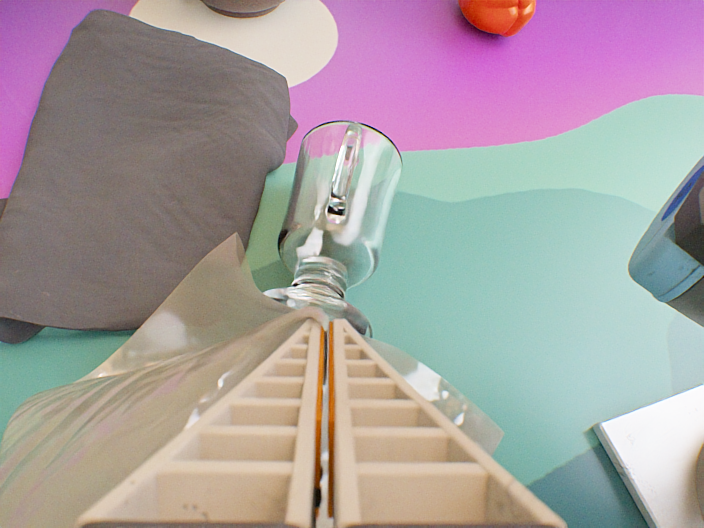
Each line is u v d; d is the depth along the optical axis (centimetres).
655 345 39.4
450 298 39.8
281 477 8.1
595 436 35.2
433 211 44.2
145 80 47.0
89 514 6.9
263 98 45.6
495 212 44.8
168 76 47.1
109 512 7.0
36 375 33.5
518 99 53.2
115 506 7.1
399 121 49.6
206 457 9.4
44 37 50.9
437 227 43.3
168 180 40.3
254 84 46.6
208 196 39.6
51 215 37.6
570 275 42.1
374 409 10.6
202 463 8.3
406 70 53.8
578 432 35.2
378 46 55.4
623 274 42.7
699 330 40.6
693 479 33.2
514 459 33.8
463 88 53.2
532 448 34.3
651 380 37.8
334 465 9.6
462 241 42.8
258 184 40.4
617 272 42.8
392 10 59.3
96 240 37.0
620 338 39.5
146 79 47.0
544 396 36.3
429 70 54.2
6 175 41.6
